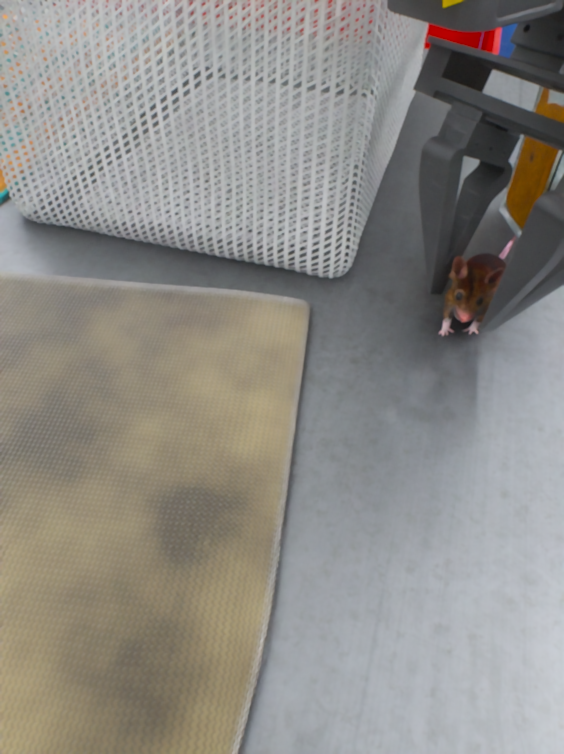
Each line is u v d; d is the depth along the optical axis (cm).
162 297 31.6
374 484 24.5
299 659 19.7
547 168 33.1
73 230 37.3
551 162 32.6
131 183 32.8
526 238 25.2
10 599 20.3
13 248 35.9
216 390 27.0
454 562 22.2
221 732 17.8
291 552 22.4
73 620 19.8
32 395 26.7
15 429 25.4
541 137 25.0
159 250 36.0
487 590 21.4
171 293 31.8
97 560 21.3
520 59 23.4
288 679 19.3
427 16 18.6
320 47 25.4
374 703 18.8
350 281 34.1
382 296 33.1
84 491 23.3
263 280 34.0
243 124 28.7
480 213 30.7
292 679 19.3
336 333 31.0
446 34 127.9
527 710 18.7
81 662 18.9
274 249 33.4
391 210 39.5
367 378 28.7
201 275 34.3
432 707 18.8
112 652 19.1
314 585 21.5
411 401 27.7
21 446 24.8
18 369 27.8
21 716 17.8
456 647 20.0
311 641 20.1
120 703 18.1
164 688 18.4
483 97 26.7
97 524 22.3
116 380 27.4
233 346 29.0
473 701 18.9
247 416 26.1
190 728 17.7
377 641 20.1
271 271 34.6
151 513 22.6
